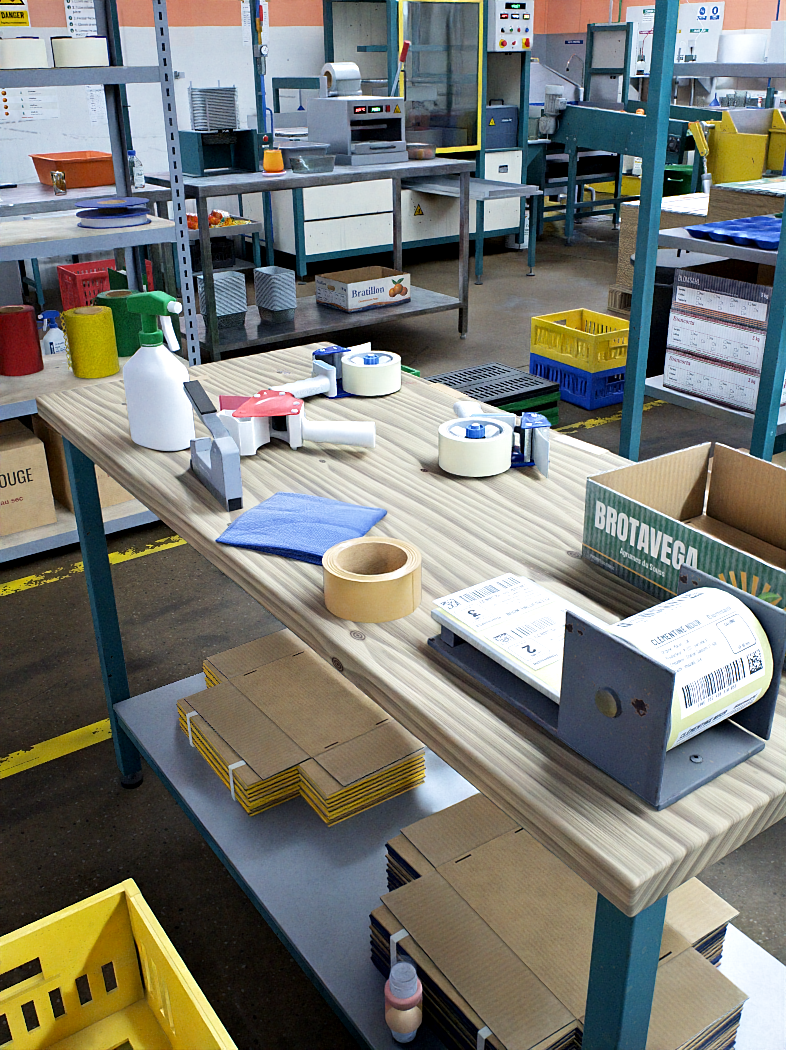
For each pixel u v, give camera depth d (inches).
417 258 293.57
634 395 105.97
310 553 45.08
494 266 280.69
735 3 381.38
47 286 262.95
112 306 121.88
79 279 220.06
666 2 90.05
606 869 28.25
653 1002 47.72
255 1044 60.23
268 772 65.87
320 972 54.63
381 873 61.27
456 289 253.85
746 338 95.28
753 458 45.52
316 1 278.02
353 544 42.58
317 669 76.82
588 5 440.00
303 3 276.08
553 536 47.27
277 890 60.13
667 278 171.78
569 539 46.95
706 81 396.23
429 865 56.45
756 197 194.43
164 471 55.52
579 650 30.80
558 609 37.95
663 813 29.94
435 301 206.73
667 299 173.44
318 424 57.00
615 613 40.70
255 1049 59.92
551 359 170.61
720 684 29.80
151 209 185.97
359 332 215.82
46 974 37.50
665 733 28.59
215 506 51.06
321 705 72.55
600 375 164.10
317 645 40.52
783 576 35.44
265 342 182.74
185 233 113.28
